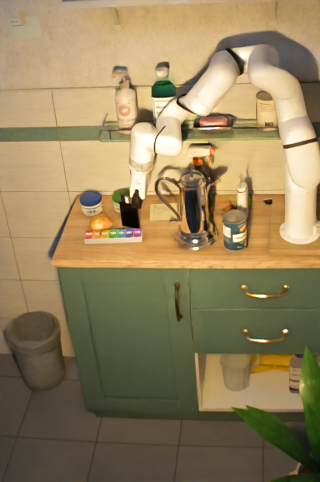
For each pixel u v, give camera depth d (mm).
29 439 2574
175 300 2217
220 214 2384
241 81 2297
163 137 2086
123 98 2229
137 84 2335
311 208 2147
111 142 2436
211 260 2171
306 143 1946
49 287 2774
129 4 1996
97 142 2441
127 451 2507
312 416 1744
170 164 2456
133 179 2175
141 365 2439
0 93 2384
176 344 2365
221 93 1999
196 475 2398
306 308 2246
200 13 2200
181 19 2215
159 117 2166
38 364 2701
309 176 2000
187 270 2218
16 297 2817
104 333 2382
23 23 2264
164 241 2272
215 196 2482
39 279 2759
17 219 2629
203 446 2508
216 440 2527
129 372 2462
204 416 2600
